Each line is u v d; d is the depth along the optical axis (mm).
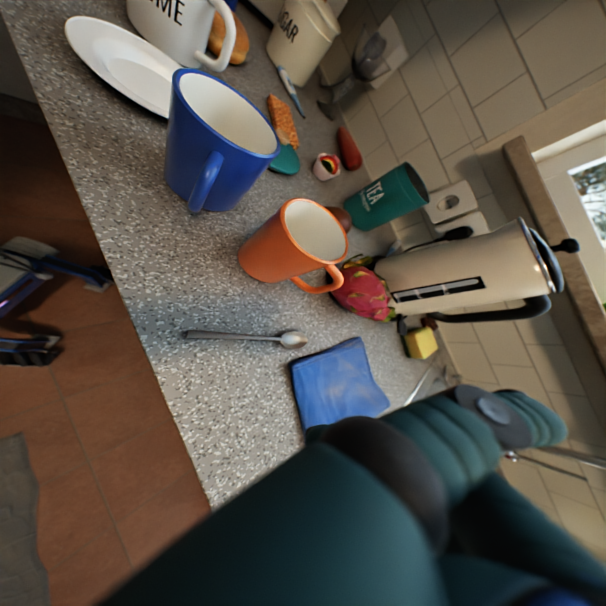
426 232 508
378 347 340
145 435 763
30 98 751
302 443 204
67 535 599
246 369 190
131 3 203
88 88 174
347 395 254
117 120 182
